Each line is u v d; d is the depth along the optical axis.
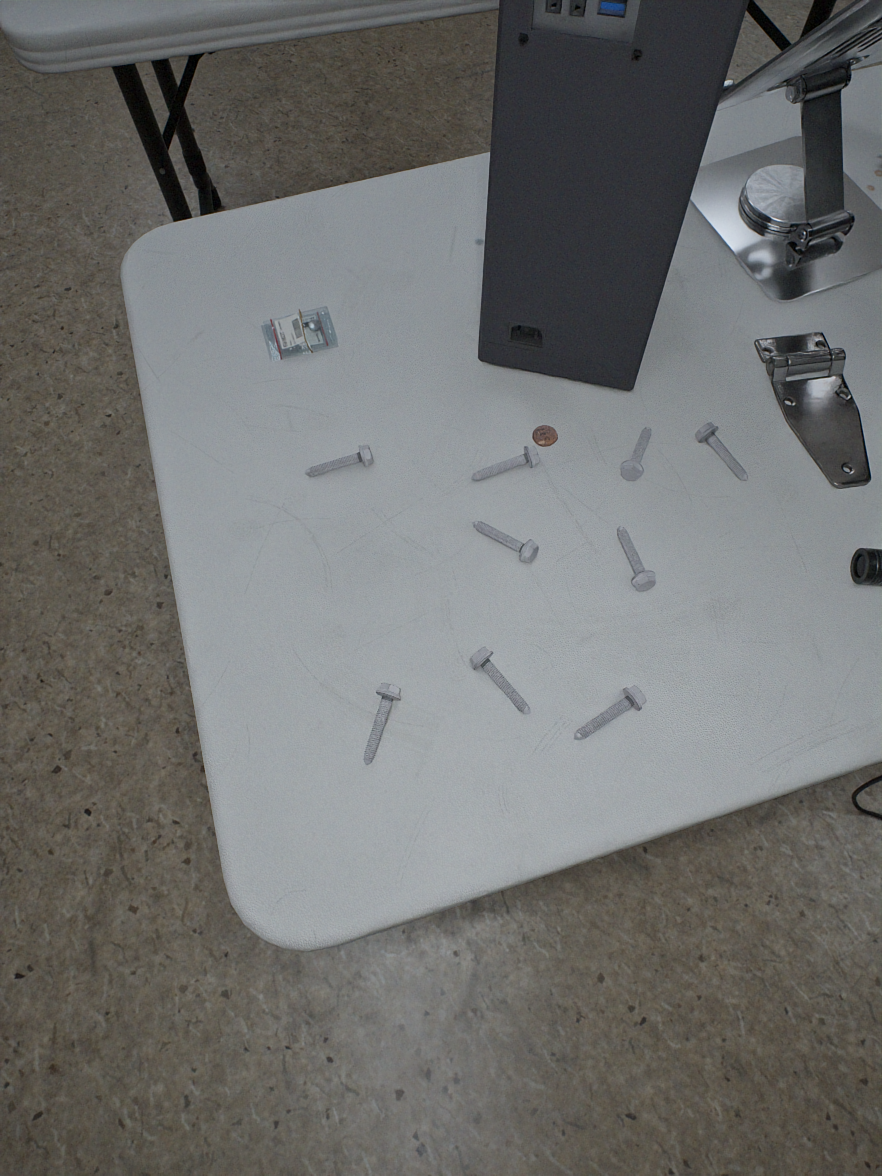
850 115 0.734
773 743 0.474
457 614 0.515
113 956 0.987
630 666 0.497
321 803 0.463
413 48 1.826
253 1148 0.896
